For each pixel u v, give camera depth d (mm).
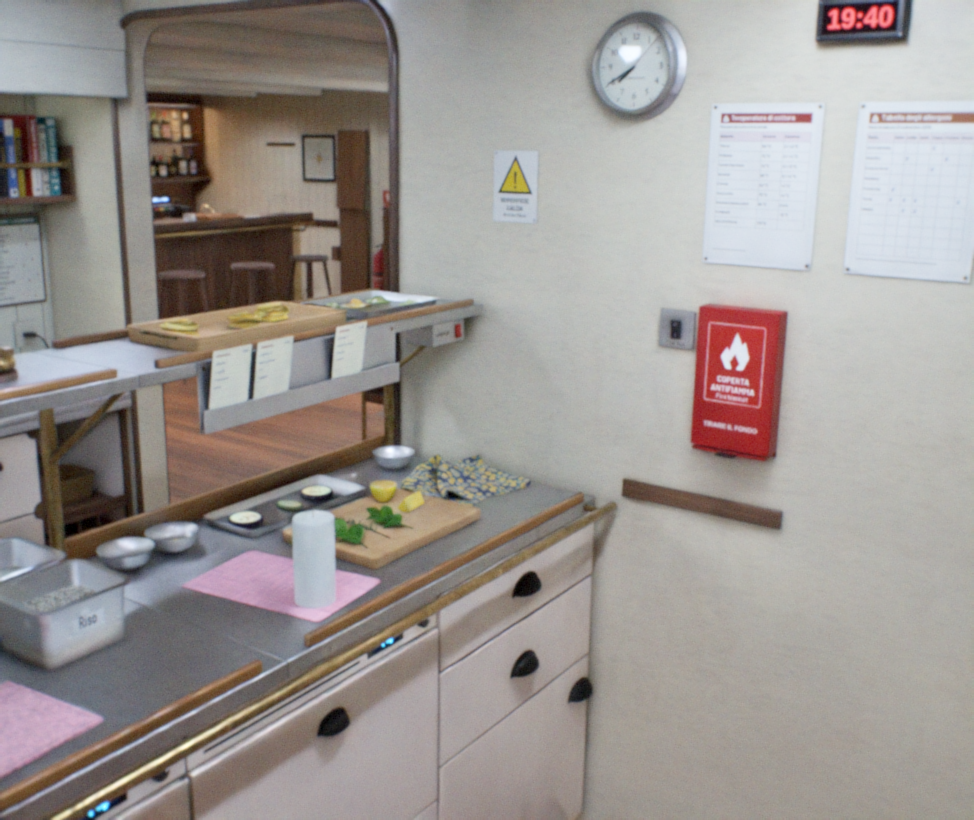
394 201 2647
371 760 1892
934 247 1956
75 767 1364
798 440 2178
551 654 2395
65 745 1431
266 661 1666
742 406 2181
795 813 2342
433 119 2548
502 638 2205
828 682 2240
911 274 1988
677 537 2381
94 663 1654
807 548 2211
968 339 1956
